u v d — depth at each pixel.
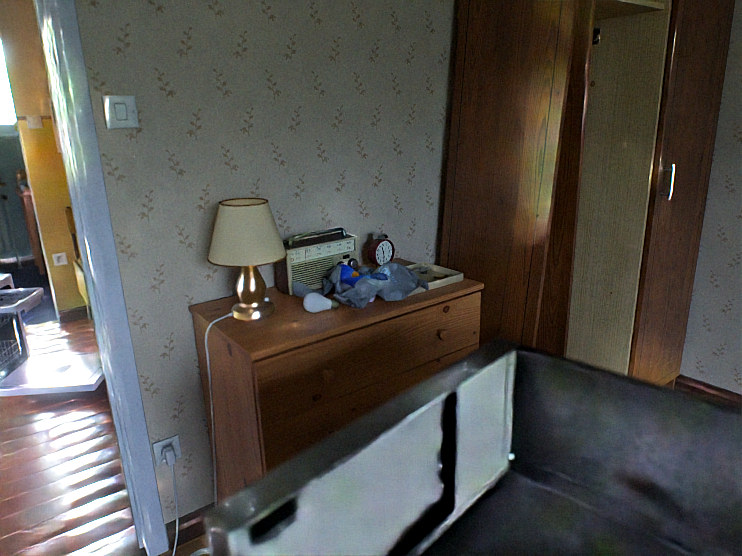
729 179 2.199
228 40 1.481
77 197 1.365
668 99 1.869
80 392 2.714
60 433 2.358
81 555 1.684
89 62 1.292
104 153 1.356
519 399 0.955
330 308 1.476
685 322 2.393
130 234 1.437
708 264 2.330
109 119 1.338
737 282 2.251
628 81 1.951
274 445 1.326
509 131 1.759
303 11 1.594
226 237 1.347
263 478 0.621
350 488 0.749
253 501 0.584
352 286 1.541
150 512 1.631
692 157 2.080
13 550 1.709
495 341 0.970
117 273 1.424
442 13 1.912
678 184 2.056
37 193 3.423
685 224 2.171
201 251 1.567
